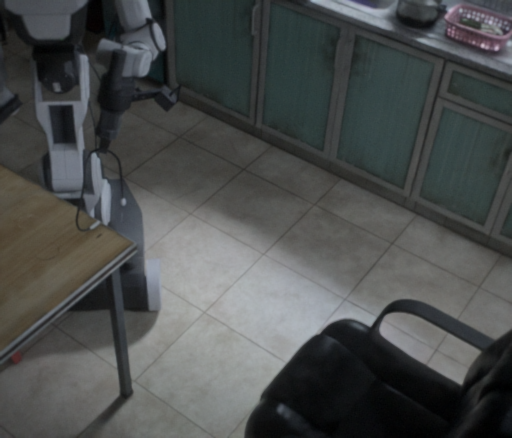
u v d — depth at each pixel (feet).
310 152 11.686
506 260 10.433
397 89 9.984
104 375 8.784
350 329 7.124
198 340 9.206
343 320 7.258
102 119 6.232
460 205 10.411
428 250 10.513
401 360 6.951
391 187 10.976
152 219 10.748
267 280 9.975
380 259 10.346
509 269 10.308
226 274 10.025
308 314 9.577
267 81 11.341
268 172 11.626
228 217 10.842
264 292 9.819
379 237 10.670
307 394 6.602
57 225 7.090
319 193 11.310
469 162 9.929
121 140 12.066
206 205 11.012
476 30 9.016
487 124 9.453
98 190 8.520
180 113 12.675
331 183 11.492
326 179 11.558
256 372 8.897
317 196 11.258
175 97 6.344
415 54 9.509
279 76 11.137
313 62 10.599
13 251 6.822
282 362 9.017
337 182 11.522
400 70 9.793
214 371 8.883
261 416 6.448
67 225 7.096
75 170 8.184
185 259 10.196
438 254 10.463
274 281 9.967
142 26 6.850
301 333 9.349
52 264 6.724
